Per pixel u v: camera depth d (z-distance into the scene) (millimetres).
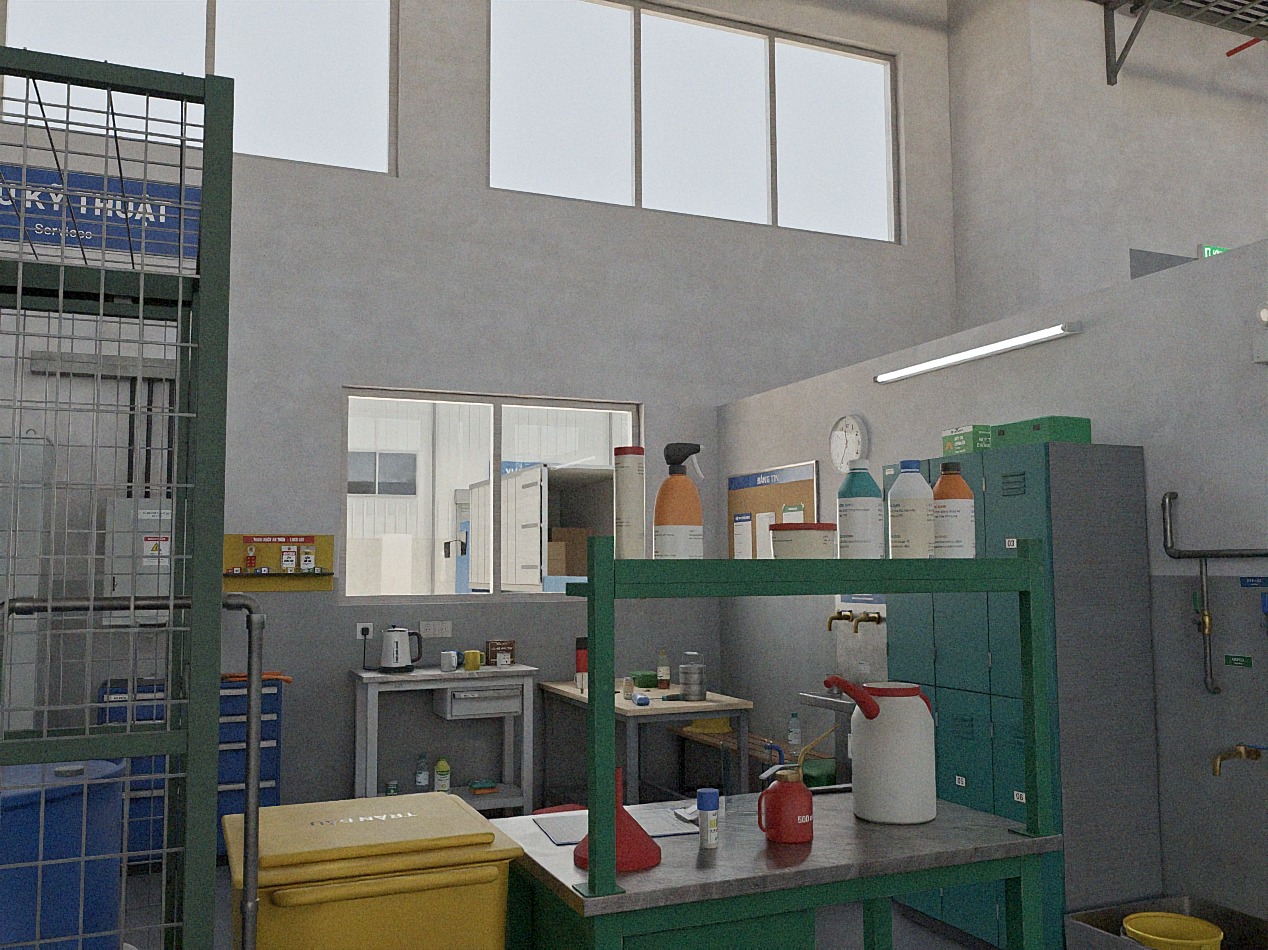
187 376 2619
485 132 6328
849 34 7419
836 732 4858
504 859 1883
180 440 2602
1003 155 7194
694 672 5278
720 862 1928
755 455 6322
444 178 6209
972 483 3912
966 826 2183
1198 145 8702
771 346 6983
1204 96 8774
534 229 6402
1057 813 3499
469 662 5680
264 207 5803
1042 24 7047
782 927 1949
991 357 4503
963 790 3915
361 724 5703
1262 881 3329
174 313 2618
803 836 2059
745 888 1834
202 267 1531
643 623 6483
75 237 5419
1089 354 4017
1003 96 7208
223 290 1539
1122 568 3687
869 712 2228
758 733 6208
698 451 2006
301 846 1824
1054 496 3592
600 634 1768
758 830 2162
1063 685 3546
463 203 6242
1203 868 3520
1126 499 3719
